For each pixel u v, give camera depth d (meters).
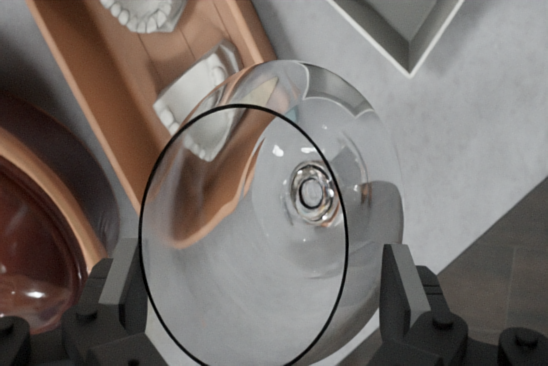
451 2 0.493
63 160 0.577
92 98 0.545
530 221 1.480
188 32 0.572
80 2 0.569
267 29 0.565
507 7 0.533
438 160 0.575
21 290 0.540
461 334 0.184
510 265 1.513
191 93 0.569
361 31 0.491
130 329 0.203
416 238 0.596
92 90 0.548
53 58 0.598
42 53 0.598
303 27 0.560
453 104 0.560
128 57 0.585
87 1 0.574
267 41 0.554
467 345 0.190
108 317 0.186
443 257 0.598
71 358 0.180
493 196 0.576
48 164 0.559
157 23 0.540
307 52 0.565
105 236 0.593
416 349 0.168
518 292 1.528
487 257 1.516
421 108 0.565
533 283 1.517
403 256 0.220
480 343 0.191
